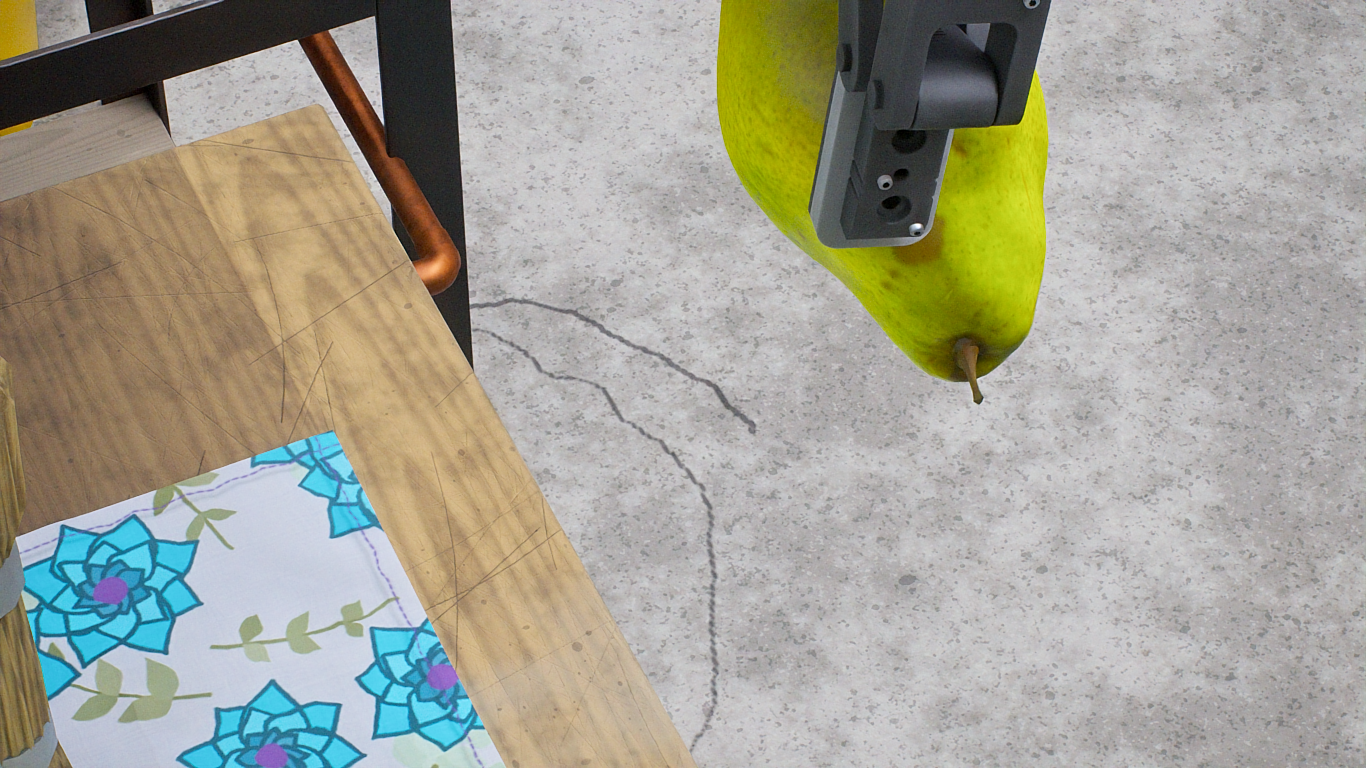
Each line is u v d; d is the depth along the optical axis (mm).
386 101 1408
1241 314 2196
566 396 2153
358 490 1079
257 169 1170
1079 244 2236
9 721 952
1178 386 2157
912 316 683
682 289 2211
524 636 1043
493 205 2260
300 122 1185
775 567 2066
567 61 2347
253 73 2340
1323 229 2244
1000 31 612
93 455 1089
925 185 648
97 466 1086
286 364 1114
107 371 1112
